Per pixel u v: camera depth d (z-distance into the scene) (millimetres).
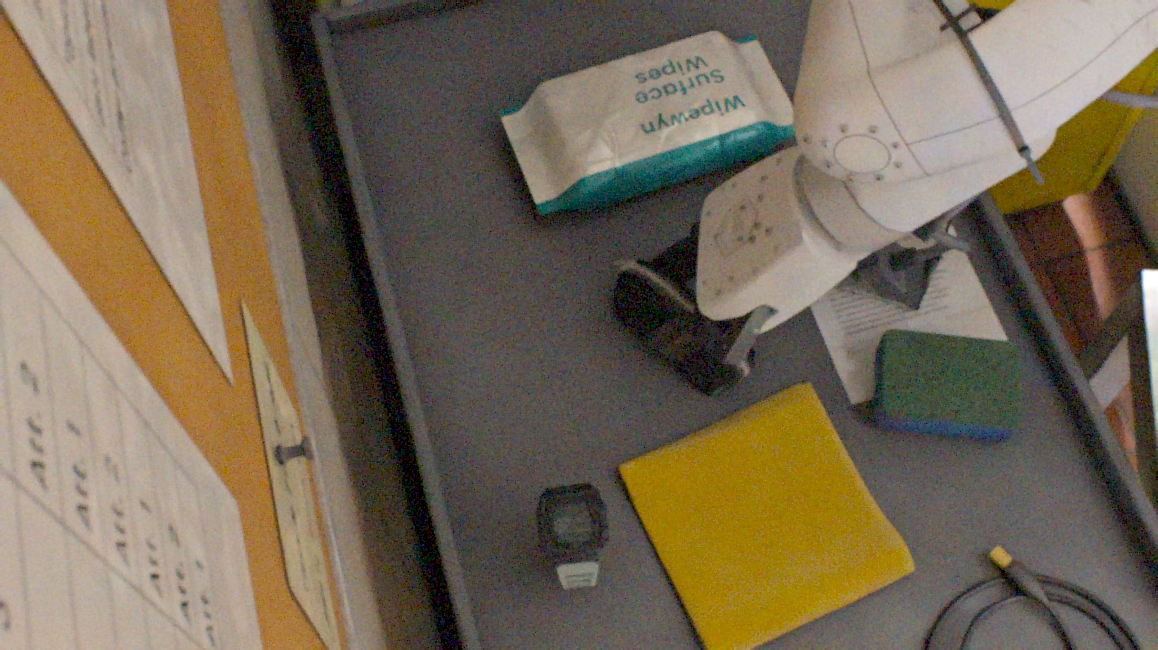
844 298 971
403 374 924
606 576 877
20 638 197
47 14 320
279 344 627
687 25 1093
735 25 1093
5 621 193
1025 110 618
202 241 469
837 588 857
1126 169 2004
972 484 902
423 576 1620
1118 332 1123
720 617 850
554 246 996
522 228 1004
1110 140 1846
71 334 268
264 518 453
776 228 807
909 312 964
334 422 981
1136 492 874
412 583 1382
